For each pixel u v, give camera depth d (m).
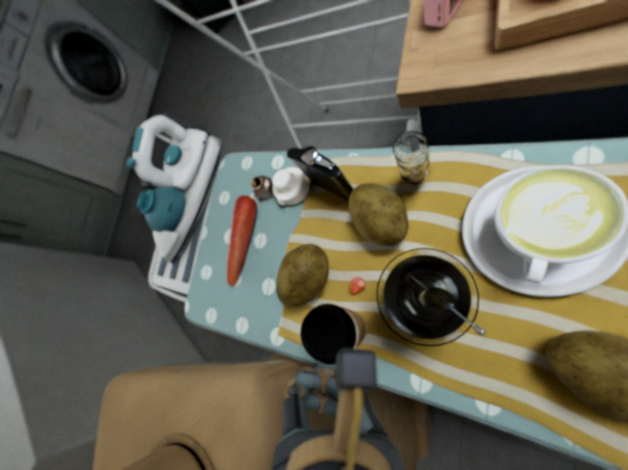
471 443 1.022
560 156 0.350
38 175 1.744
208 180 0.609
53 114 1.767
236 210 0.496
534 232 0.279
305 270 0.389
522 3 0.372
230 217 0.555
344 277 0.433
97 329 1.322
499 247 0.348
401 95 0.429
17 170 1.665
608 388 0.245
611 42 0.328
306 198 0.489
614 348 0.252
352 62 1.588
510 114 0.424
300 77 1.726
